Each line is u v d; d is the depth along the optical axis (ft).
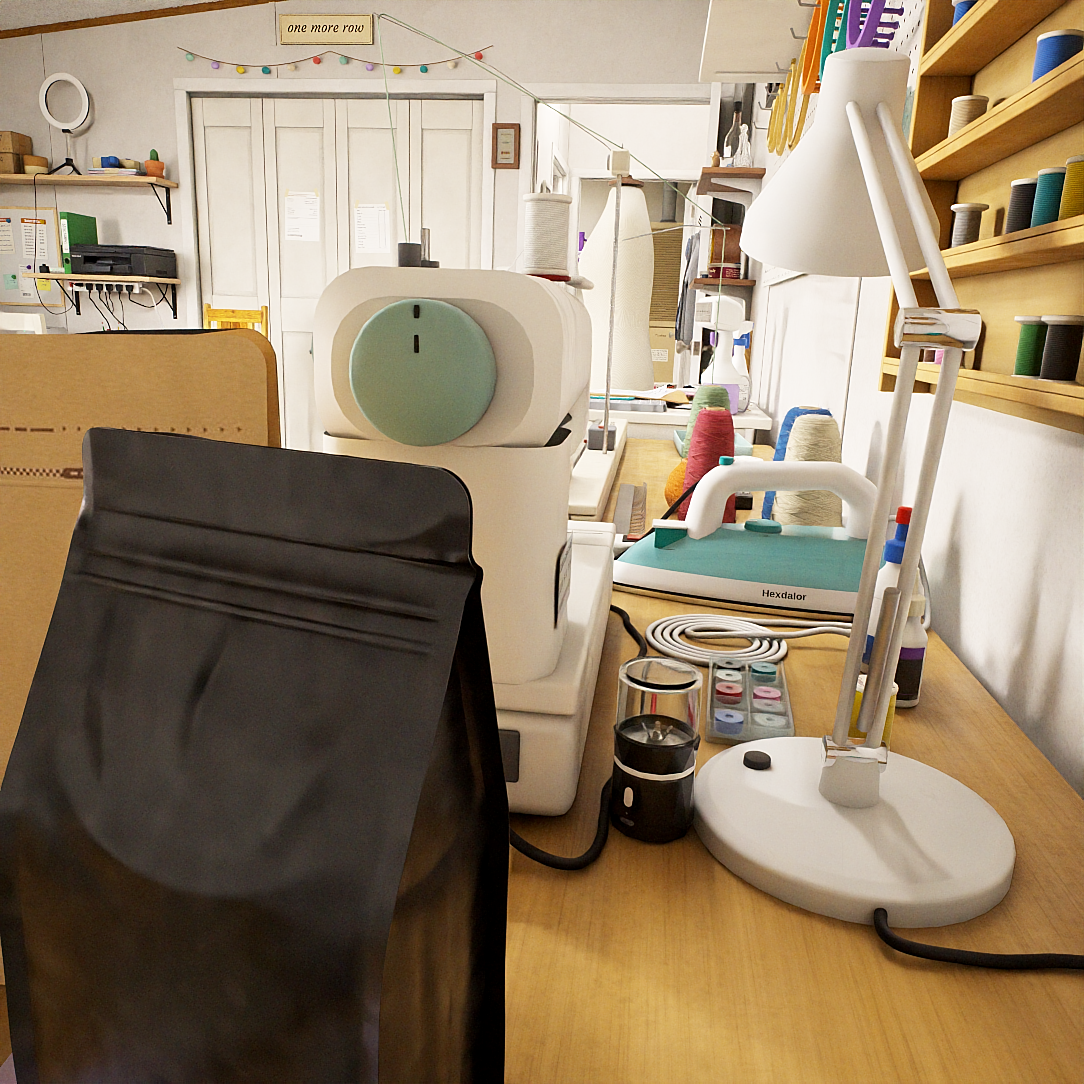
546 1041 1.139
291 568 0.756
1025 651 2.259
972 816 1.590
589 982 1.243
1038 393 1.810
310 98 14.462
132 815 0.764
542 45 13.646
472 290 1.396
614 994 1.223
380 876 0.673
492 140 13.966
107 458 0.832
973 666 2.604
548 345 1.409
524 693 1.538
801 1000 1.224
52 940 0.813
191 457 0.789
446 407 1.349
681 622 2.698
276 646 0.747
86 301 15.531
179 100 14.499
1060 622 2.081
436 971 0.779
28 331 15.007
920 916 1.378
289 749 0.720
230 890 0.711
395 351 1.341
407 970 0.735
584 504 3.651
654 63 13.504
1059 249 1.809
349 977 0.679
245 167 14.770
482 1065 0.924
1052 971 1.299
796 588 2.831
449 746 0.768
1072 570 2.039
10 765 0.826
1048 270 2.188
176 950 0.742
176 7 14.177
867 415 4.112
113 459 0.829
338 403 1.456
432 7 13.721
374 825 0.684
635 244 8.665
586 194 28.608
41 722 0.824
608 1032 1.157
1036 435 2.279
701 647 2.549
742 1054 1.130
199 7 14.133
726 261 10.430
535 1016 1.179
